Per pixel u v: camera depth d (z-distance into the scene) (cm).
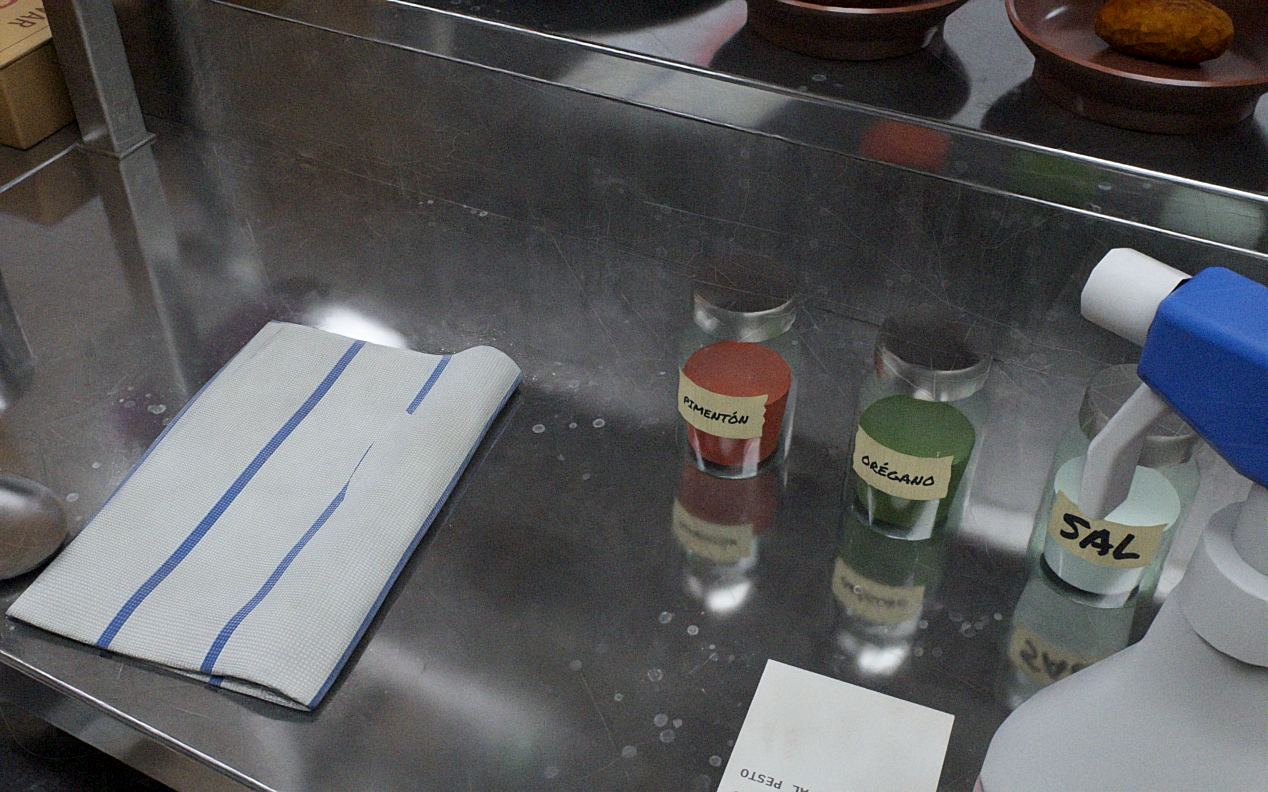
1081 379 66.5
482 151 76.8
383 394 65.8
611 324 71.0
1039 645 54.2
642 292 73.2
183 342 70.3
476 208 79.8
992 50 67.4
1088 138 60.5
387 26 74.4
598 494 61.2
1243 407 26.6
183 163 84.4
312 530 58.4
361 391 66.0
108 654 54.4
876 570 57.4
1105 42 64.6
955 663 53.5
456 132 76.9
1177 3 61.4
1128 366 52.8
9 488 60.8
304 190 81.7
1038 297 64.9
